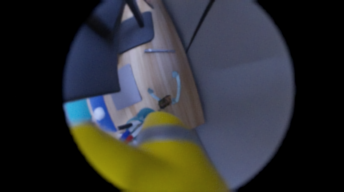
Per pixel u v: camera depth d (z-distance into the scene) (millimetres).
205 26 98
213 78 151
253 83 56
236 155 87
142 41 211
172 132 57
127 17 195
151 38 214
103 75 77
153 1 195
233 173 71
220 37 81
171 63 239
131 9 94
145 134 55
